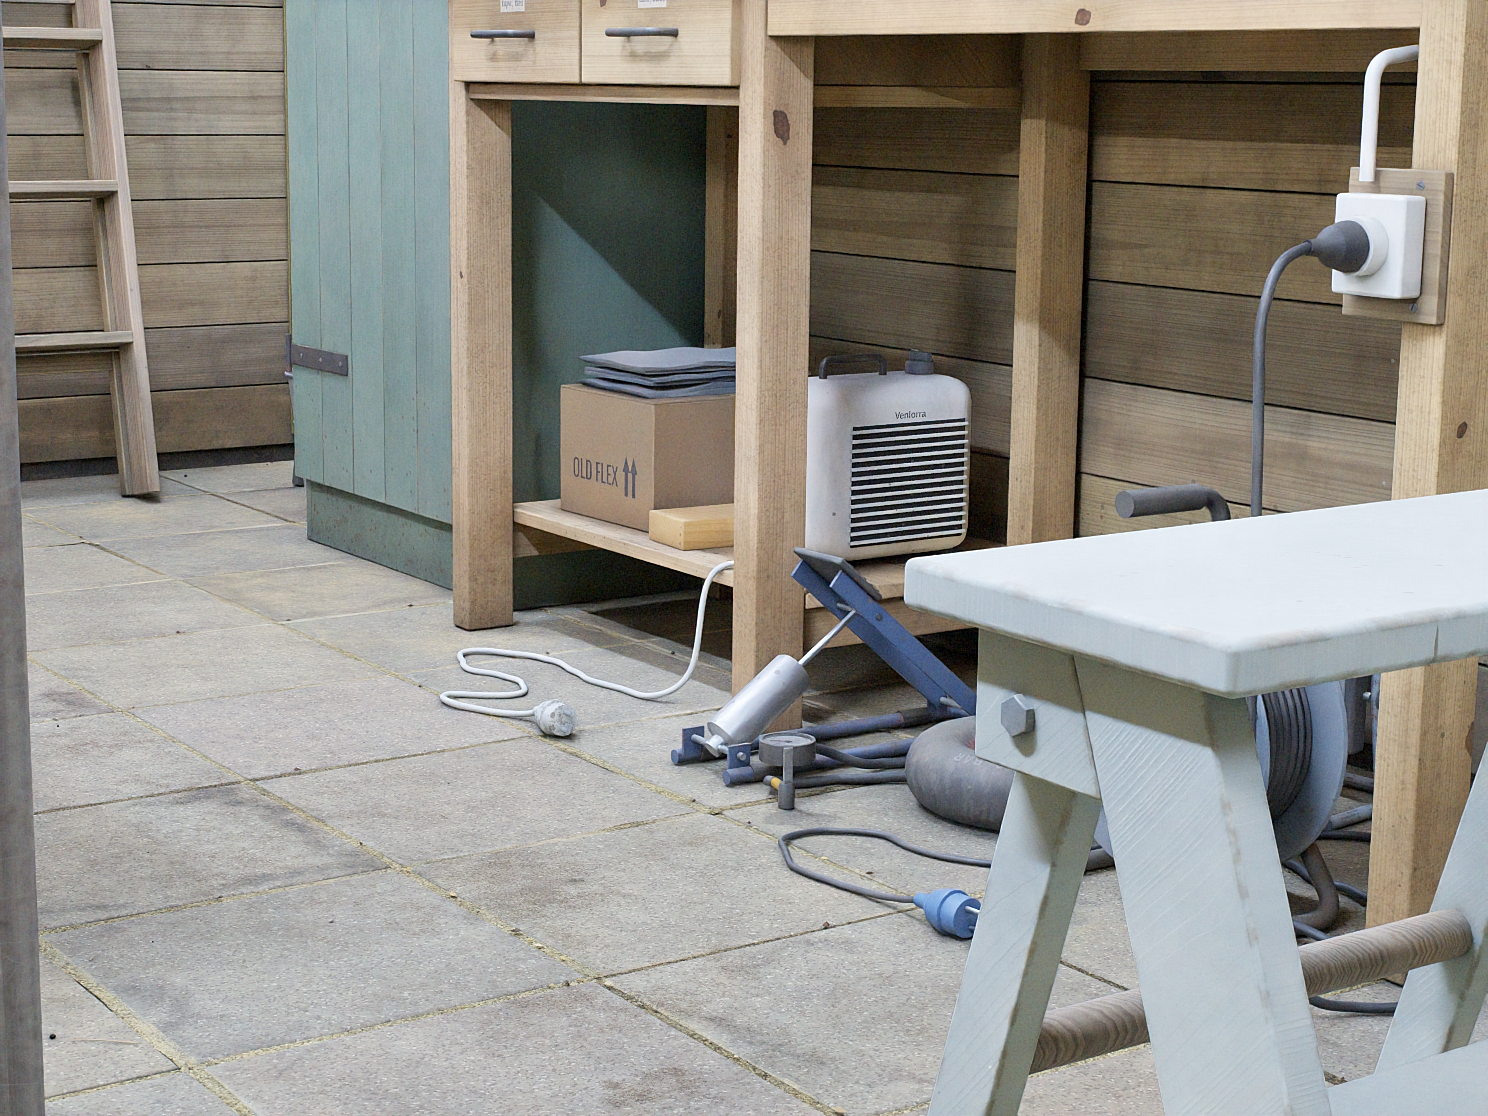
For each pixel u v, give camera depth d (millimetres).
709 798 2626
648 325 3591
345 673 3160
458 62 3250
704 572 3045
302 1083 1872
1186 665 815
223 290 4771
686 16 2811
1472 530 1006
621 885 2340
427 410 3638
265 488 4572
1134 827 860
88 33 4332
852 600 2743
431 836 2485
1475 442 2043
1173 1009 853
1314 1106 819
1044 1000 963
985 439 3240
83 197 4386
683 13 2815
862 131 3391
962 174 3231
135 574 3764
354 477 3858
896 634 2786
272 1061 1912
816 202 3493
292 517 4263
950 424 3049
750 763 2766
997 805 2491
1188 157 2895
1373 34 2612
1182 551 952
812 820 2556
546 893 2314
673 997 2057
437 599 3611
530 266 3467
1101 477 3071
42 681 3096
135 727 2884
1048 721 894
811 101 2770
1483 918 1123
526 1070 1902
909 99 2904
